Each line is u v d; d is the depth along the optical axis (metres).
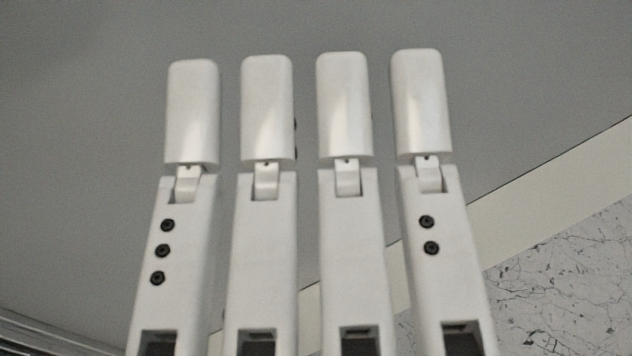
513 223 0.444
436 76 0.114
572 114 0.415
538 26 0.326
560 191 0.438
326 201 0.104
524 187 0.458
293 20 0.272
